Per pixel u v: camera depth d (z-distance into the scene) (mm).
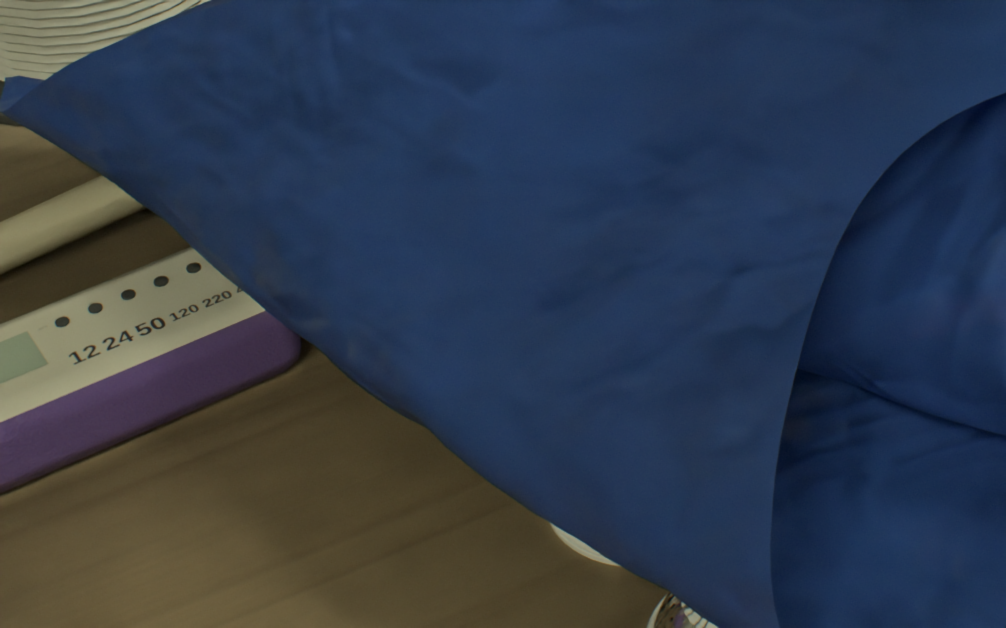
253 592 585
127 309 639
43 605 589
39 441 616
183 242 705
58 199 698
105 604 587
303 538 599
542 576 580
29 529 612
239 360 637
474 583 580
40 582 595
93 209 698
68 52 761
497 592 577
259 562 594
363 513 604
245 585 588
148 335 629
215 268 650
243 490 616
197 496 616
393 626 571
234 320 634
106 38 760
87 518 613
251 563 594
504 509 600
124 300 643
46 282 696
